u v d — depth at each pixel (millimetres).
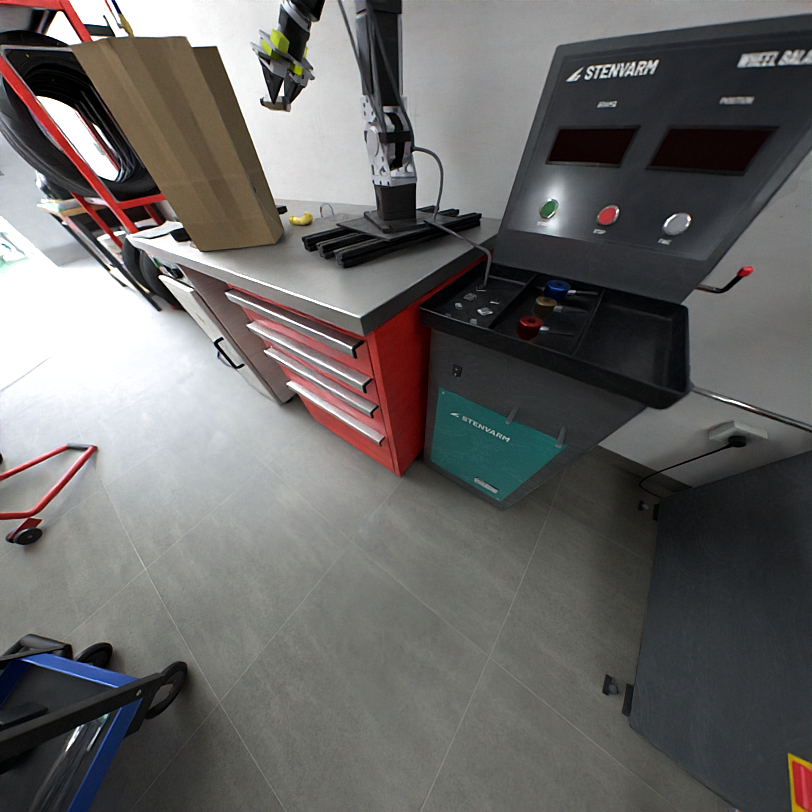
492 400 530
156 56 361
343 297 401
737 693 430
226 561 897
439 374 576
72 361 1823
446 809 527
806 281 441
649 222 388
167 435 1299
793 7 287
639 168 365
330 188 934
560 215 450
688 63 294
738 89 283
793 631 410
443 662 698
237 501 1048
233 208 545
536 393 444
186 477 1131
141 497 1074
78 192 1418
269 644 739
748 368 584
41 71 987
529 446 559
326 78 671
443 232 579
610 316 462
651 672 593
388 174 473
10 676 547
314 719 632
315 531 958
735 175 316
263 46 446
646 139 347
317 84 695
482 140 585
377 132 435
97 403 1493
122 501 1064
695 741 441
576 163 401
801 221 401
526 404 478
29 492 1108
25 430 1373
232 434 1284
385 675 685
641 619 731
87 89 1159
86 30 910
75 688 550
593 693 636
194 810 534
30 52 872
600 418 399
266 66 470
